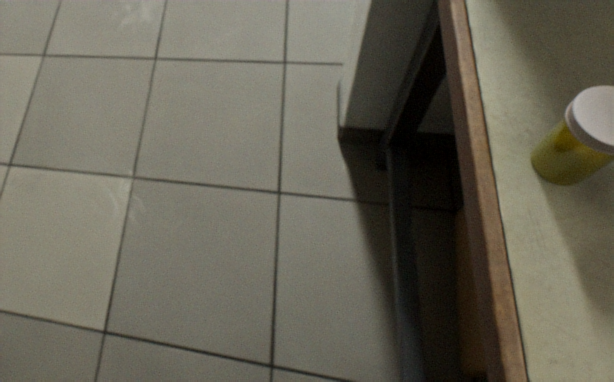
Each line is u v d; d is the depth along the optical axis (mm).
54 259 1199
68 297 1147
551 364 299
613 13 395
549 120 367
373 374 941
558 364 298
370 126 1096
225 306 1059
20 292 1179
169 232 1166
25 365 1096
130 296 1115
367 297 1006
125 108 1361
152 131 1307
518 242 334
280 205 1137
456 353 927
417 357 818
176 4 1500
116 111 1363
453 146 1093
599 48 384
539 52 394
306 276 1051
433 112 999
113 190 1251
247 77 1320
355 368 952
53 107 1420
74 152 1331
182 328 1058
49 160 1337
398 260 894
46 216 1259
